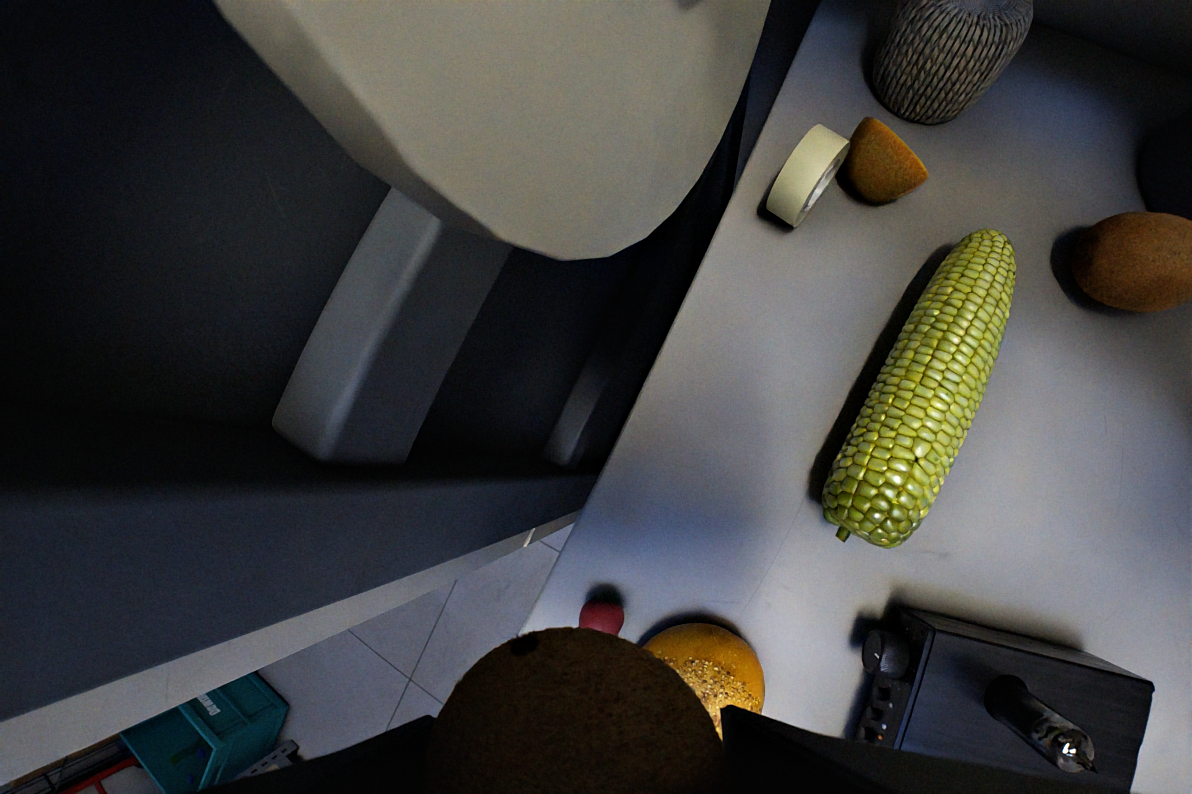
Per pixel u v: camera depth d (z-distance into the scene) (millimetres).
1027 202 216
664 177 101
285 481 97
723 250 249
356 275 121
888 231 231
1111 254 170
